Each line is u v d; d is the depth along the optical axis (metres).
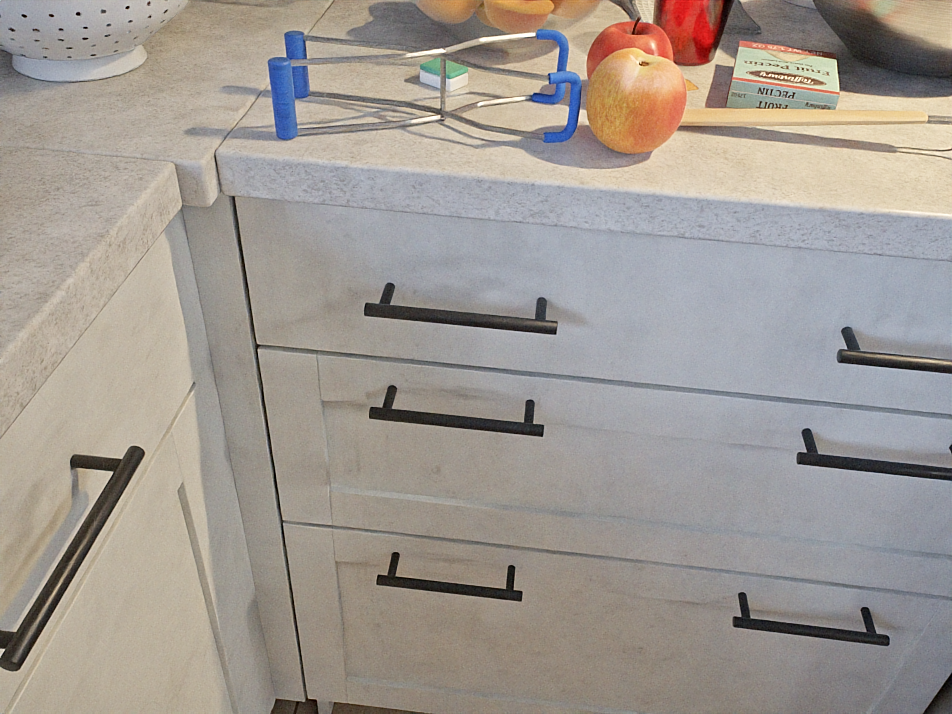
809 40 0.896
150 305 0.644
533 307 0.717
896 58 0.804
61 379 0.531
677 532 0.872
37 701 0.545
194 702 0.855
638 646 1.014
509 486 0.867
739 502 0.846
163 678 0.768
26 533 0.511
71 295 0.499
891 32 0.770
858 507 0.833
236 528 0.916
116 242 0.545
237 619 0.940
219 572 0.864
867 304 0.682
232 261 0.719
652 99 0.614
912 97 0.782
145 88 0.719
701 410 0.768
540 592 0.970
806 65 0.760
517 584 0.965
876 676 1.000
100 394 0.582
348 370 0.782
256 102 0.708
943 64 0.793
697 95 0.765
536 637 1.025
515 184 0.627
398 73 0.774
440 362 0.775
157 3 0.673
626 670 1.047
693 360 0.734
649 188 0.622
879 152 0.687
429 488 0.881
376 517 0.906
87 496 0.579
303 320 0.751
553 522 0.882
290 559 0.966
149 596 0.718
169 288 0.675
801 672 1.011
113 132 0.651
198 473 0.777
